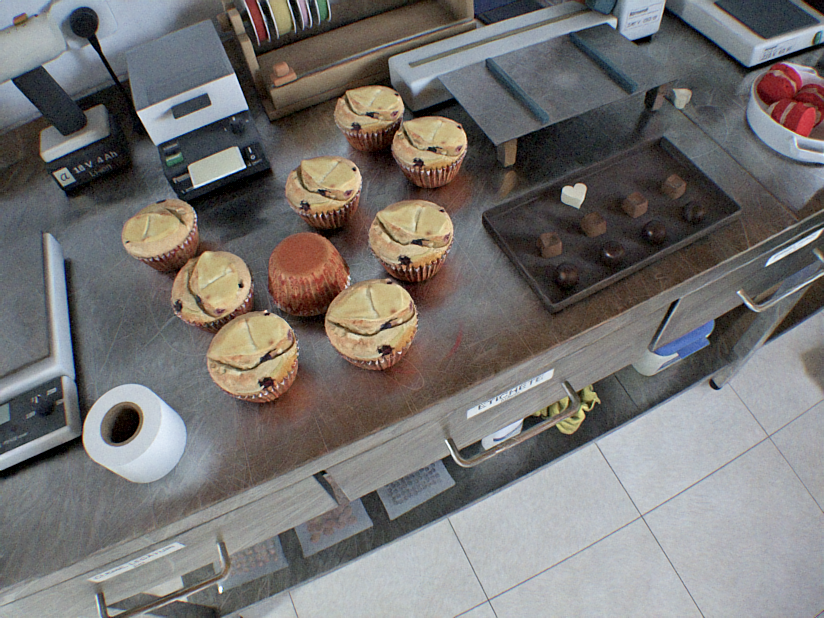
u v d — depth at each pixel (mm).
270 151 783
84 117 742
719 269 622
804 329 1516
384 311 549
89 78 827
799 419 1380
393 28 896
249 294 609
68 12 721
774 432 1372
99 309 664
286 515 638
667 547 1258
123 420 544
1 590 490
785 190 662
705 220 643
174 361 614
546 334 588
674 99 756
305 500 624
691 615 1170
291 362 543
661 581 1220
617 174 693
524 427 1264
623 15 790
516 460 1225
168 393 593
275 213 717
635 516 1307
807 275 999
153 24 810
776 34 765
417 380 575
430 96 774
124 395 533
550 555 1282
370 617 1248
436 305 620
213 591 1131
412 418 561
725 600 1176
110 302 668
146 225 645
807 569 1181
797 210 643
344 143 776
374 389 574
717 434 1389
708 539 1255
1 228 766
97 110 763
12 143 818
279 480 543
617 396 1279
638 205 643
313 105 828
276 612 1269
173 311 651
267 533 662
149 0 779
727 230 637
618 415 1255
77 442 571
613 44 759
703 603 1180
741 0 821
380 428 552
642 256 624
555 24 796
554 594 1235
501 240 638
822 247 769
